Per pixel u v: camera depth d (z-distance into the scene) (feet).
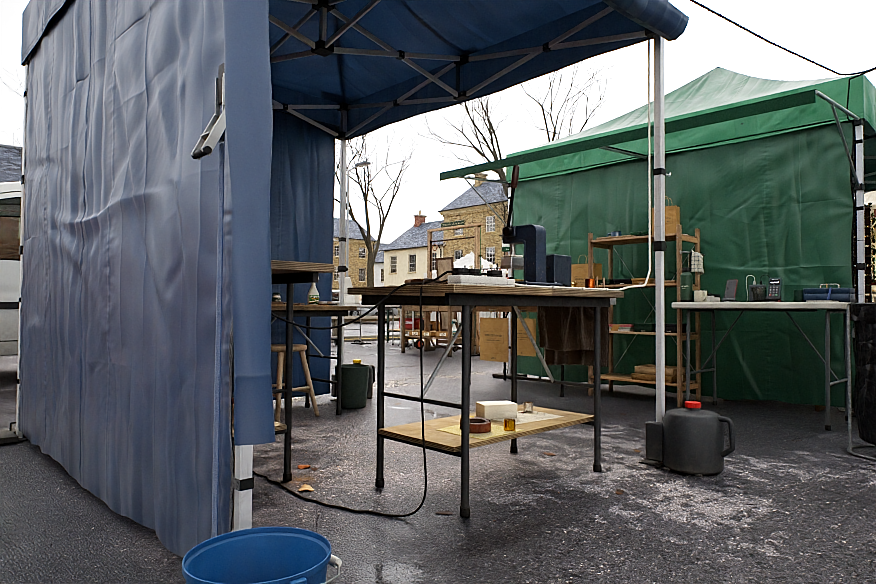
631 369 16.758
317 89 14.388
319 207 14.637
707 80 19.676
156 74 5.776
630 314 16.813
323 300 14.649
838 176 13.357
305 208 14.364
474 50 12.019
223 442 4.632
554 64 10.706
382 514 6.650
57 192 8.464
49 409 8.657
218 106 4.453
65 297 8.065
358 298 37.309
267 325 3.855
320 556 3.828
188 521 5.067
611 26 9.860
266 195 3.961
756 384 14.452
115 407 6.500
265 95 4.029
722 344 15.014
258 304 3.825
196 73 5.095
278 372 12.109
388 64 13.042
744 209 14.722
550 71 10.760
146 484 5.805
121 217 6.417
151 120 5.888
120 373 6.404
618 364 17.050
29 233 9.936
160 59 5.712
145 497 5.822
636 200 16.767
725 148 15.090
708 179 15.369
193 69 5.144
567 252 18.322
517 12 10.620
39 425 9.066
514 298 7.268
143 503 5.850
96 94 7.335
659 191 9.059
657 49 9.139
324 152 14.763
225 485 4.592
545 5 10.357
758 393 14.403
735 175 14.884
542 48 10.694
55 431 8.333
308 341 13.126
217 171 4.815
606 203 17.492
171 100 5.590
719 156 15.198
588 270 15.987
